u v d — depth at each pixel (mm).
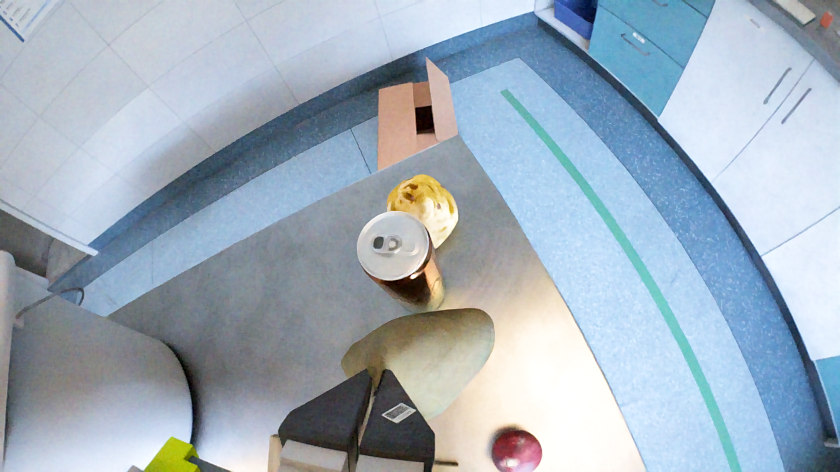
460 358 231
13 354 141
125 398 247
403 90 1320
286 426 99
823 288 516
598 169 1300
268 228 450
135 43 1061
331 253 408
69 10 773
